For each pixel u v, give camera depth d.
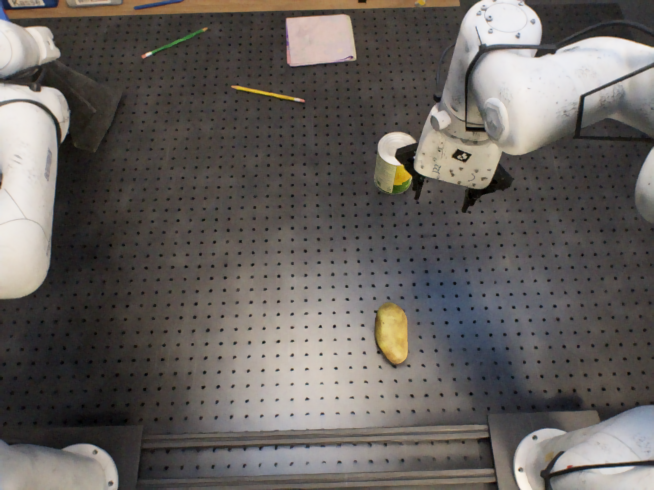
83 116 0.974
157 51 1.216
